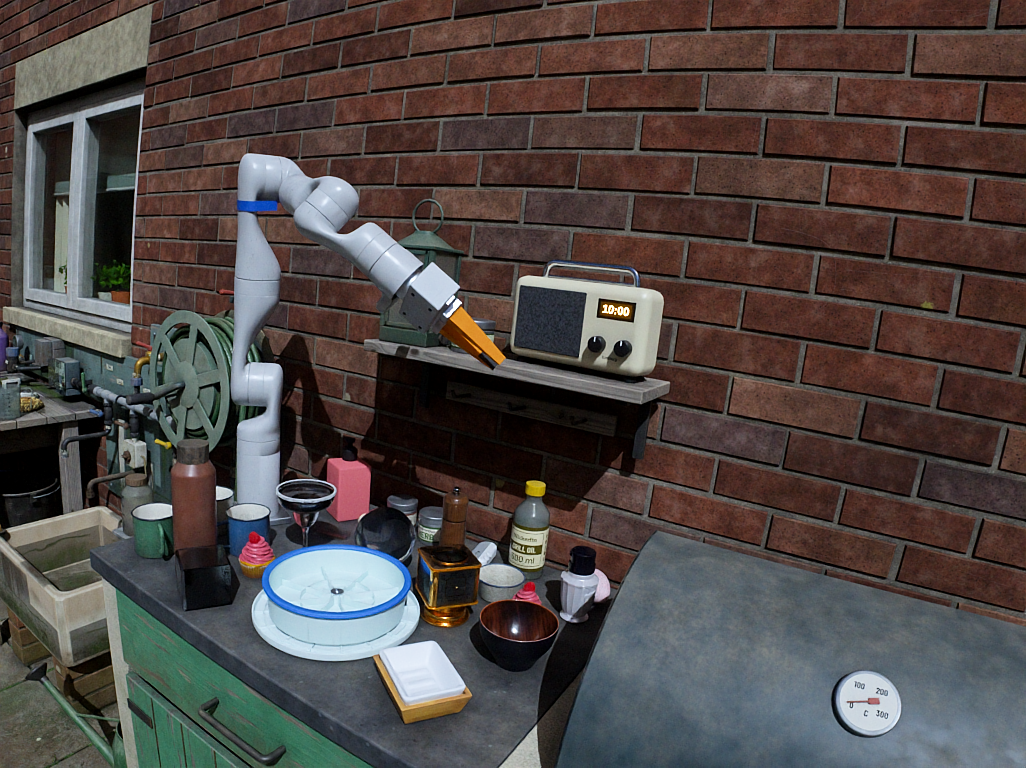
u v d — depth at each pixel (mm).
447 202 1287
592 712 636
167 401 1565
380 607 890
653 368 1025
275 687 785
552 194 1168
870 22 850
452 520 1114
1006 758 478
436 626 978
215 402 1444
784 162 951
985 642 574
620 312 975
